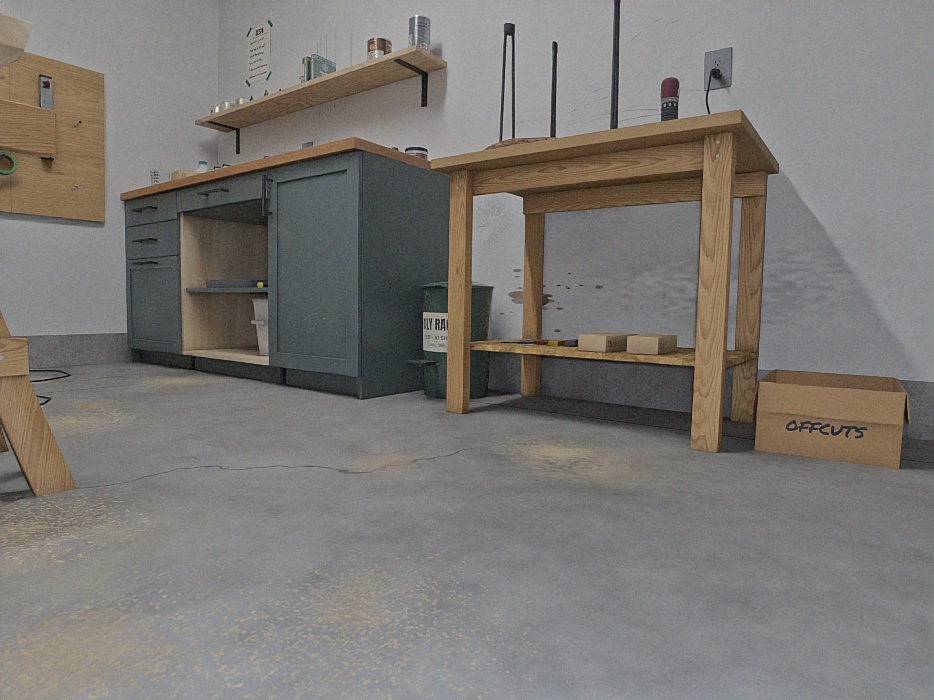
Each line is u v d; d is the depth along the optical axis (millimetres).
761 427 1390
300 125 2982
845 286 1622
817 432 1323
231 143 3359
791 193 1689
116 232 3015
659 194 1845
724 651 566
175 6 3168
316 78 2593
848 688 505
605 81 2007
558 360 2177
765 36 1701
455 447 1386
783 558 784
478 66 2315
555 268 2165
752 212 1702
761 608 650
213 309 2855
